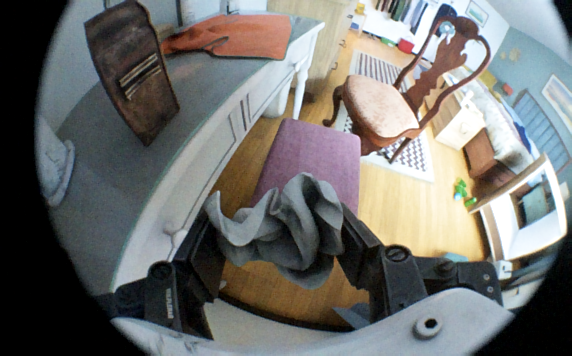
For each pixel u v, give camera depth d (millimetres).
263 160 964
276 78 394
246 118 318
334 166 488
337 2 719
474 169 1106
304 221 55
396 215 868
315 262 76
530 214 619
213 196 60
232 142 292
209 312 255
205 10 464
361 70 1932
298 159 481
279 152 484
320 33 899
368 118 696
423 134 1401
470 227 818
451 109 1225
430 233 795
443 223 845
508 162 813
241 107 292
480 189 1090
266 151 1006
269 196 62
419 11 2210
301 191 63
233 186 826
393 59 2571
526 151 726
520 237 398
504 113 1074
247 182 859
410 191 990
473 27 406
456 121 1169
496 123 921
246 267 576
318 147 521
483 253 639
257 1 742
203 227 57
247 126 336
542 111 806
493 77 2141
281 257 59
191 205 202
